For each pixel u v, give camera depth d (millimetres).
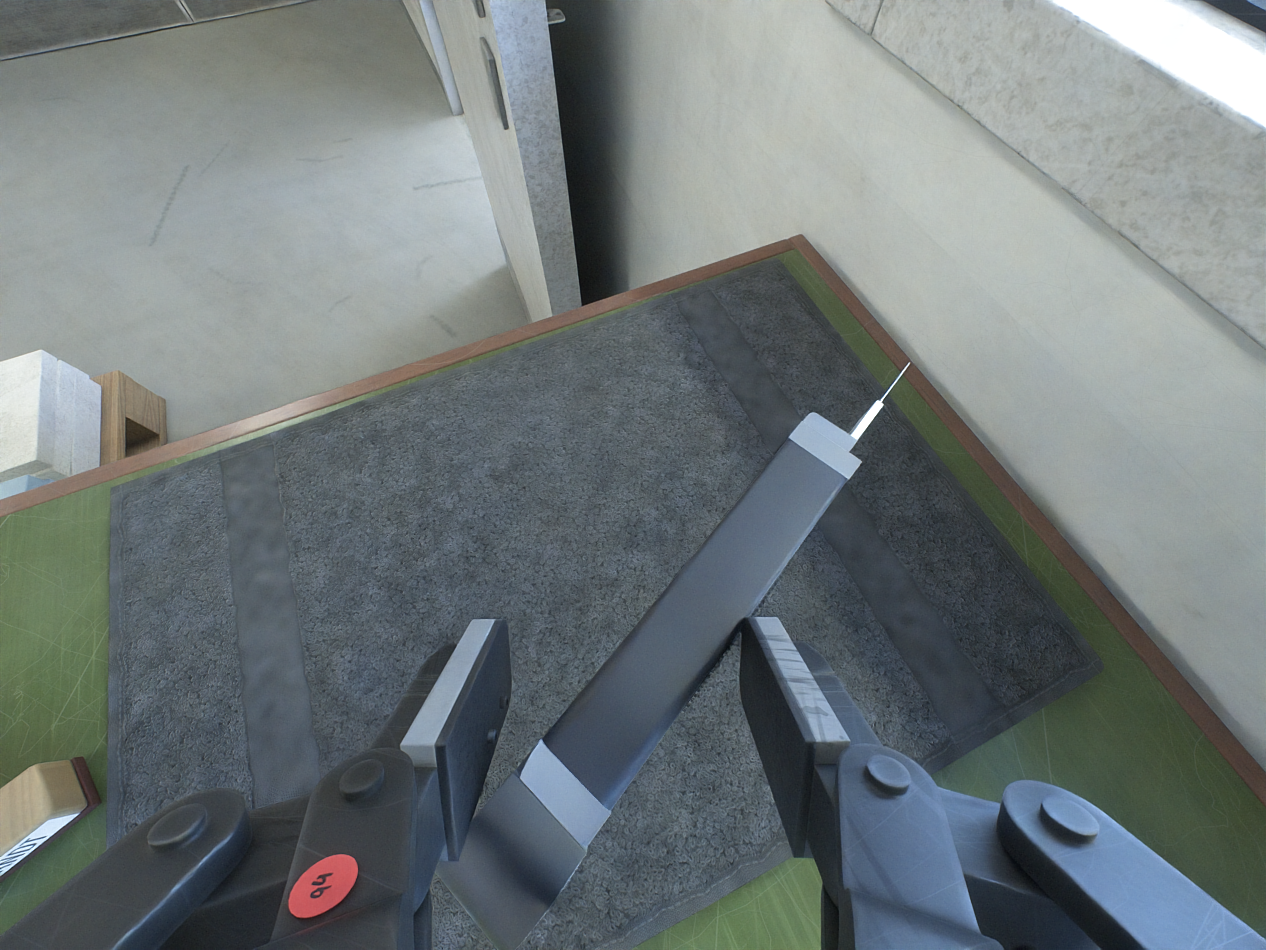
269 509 232
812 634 208
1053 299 207
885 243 275
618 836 177
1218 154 146
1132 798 186
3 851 165
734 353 273
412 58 2168
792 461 120
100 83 2081
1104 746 194
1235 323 156
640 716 92
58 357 1453
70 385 1140
